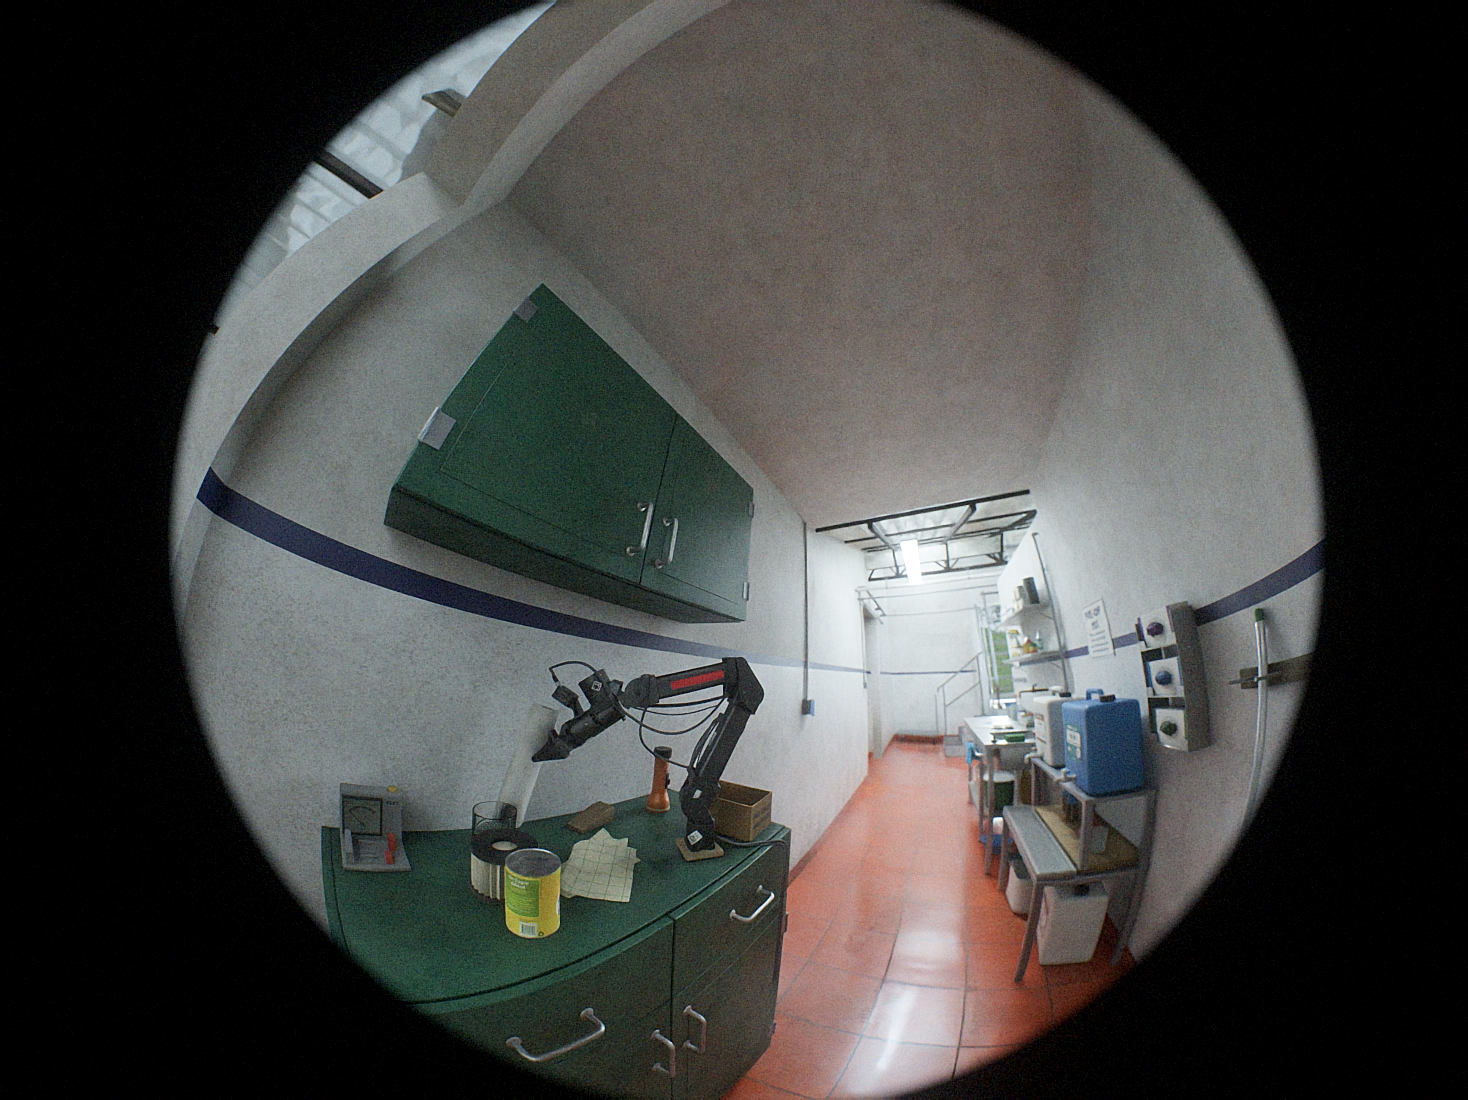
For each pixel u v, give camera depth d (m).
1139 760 0.617
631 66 0.338
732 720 0.647
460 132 0.279
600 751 0.726
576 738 0.546
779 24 0.249
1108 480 0.915
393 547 0.432
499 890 0.266
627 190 0.655
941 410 1.356
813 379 1.287
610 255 0.836
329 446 0.335
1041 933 0.556
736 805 0.639
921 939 0.832
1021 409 1.258
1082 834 0.620
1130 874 0.468
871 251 0.793
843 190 0.642
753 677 0.684
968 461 1.663
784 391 1.360
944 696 5.098
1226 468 0.345
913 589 6.819
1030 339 0.939
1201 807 0.286
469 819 0.423
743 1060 0.264
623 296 0.975
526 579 0.660
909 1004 0.483
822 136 0.516
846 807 2.442
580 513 0.544
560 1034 0.116
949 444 1.559
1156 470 0.627
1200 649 0.456
